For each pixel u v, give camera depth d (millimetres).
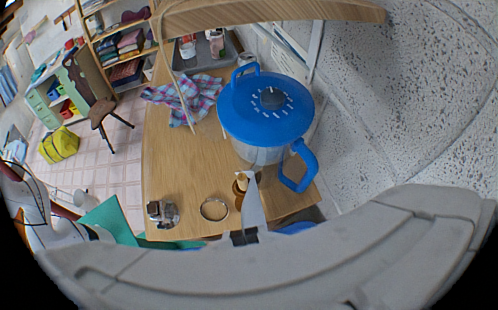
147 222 321
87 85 1139
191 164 449
